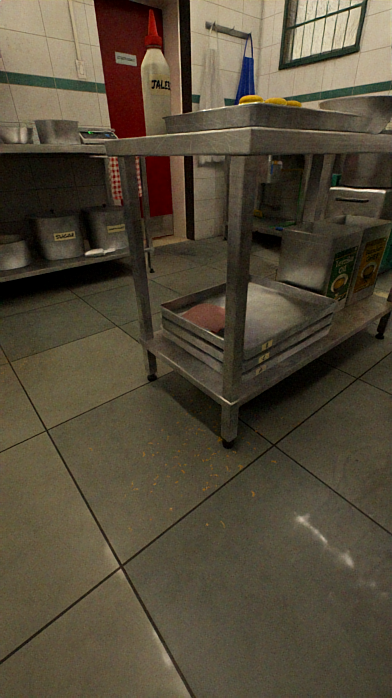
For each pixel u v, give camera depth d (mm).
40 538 771
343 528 783
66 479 911
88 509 833
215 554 736
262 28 2905
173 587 680
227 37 2749
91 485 894
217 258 2840
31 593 674
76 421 1111
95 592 674
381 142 777
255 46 2952
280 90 2977
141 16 2589
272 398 1203
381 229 1325
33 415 1139
